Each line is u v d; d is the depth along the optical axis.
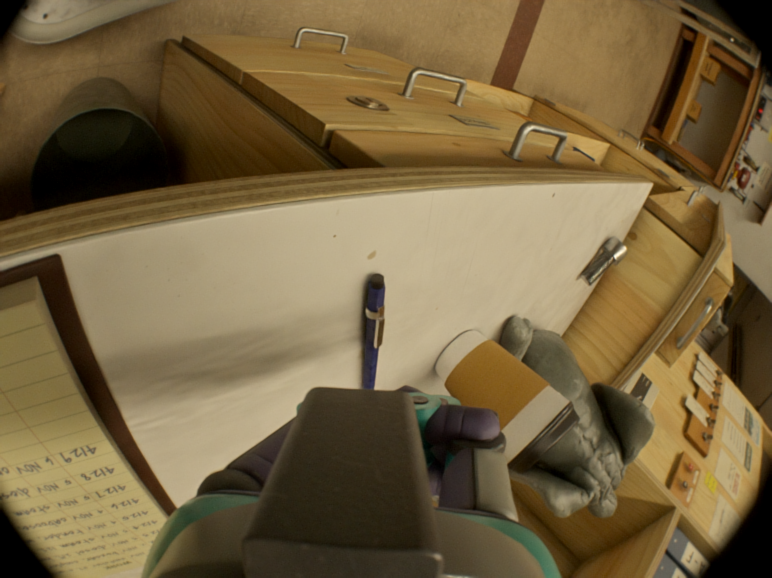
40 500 0.103
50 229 0.082
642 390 0.726
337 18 0.819
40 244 0.077
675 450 0.939
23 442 0.085
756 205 2.369
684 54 2.504
